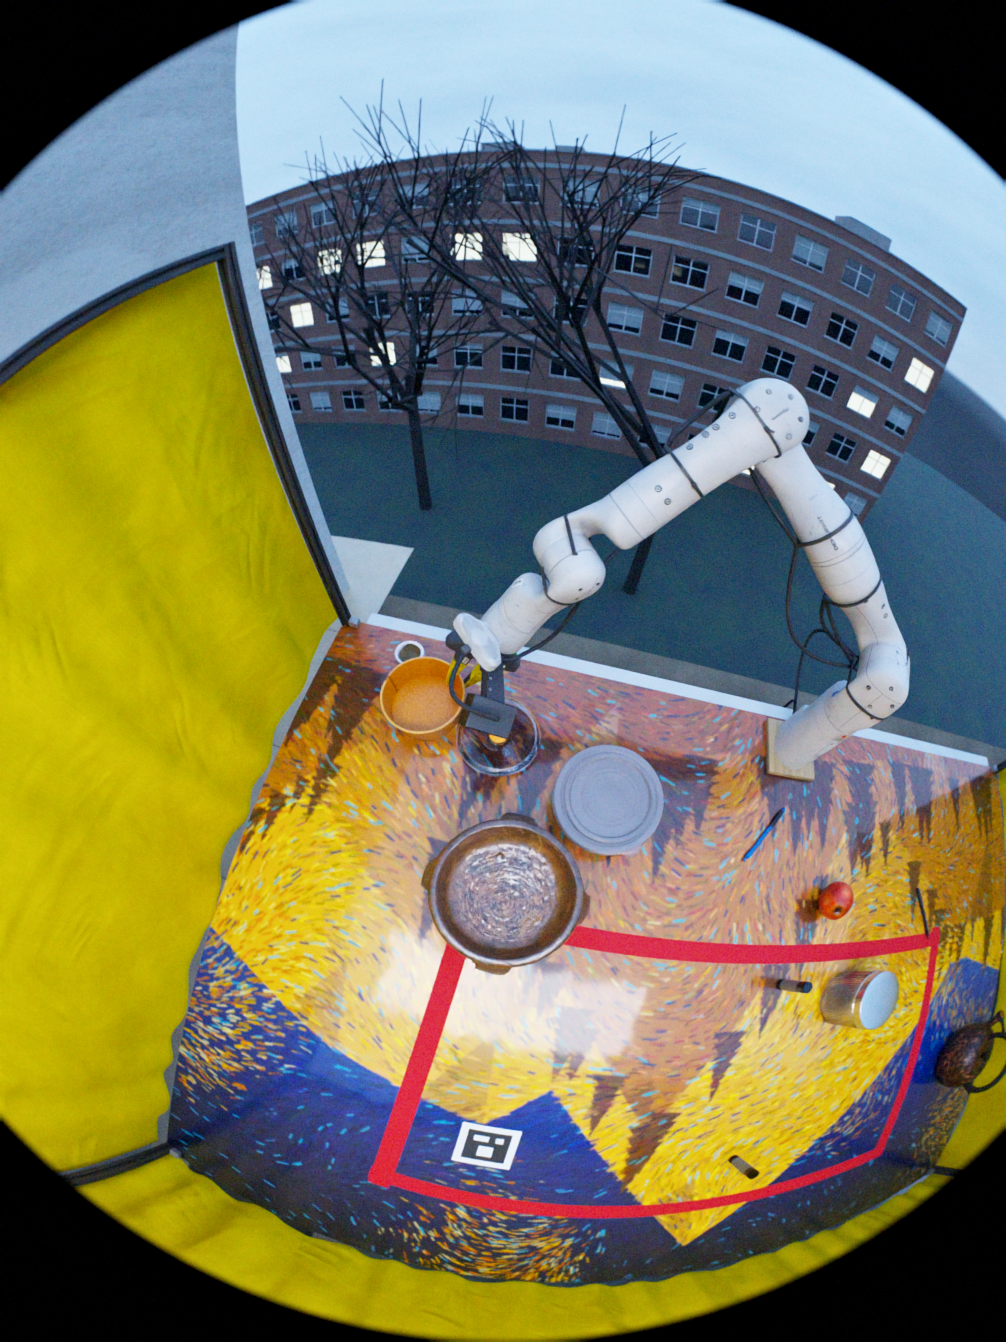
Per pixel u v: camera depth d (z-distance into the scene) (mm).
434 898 479
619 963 542
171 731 467
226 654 574
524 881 541
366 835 651
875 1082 301
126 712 380
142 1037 315
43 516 217
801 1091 348
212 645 538
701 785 704
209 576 493
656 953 548
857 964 478
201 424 392
